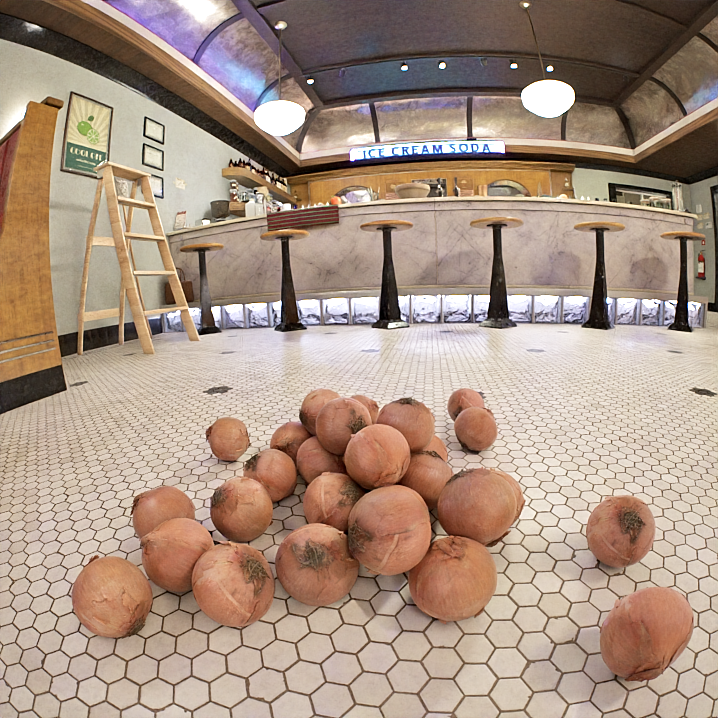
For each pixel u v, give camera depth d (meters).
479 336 1.808
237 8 2.138
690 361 1.042
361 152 4.912
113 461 0.544
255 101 3.601
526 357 1.250
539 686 0.171
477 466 0.510
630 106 3.375
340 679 0.201
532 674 0.183
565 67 2.967
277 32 2.632
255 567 0.252
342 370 1.182
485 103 4.157
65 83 1.494
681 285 1.827
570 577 0.271
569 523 0.350
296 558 0.260
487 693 0.176
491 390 0.880
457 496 0.285
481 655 0.210
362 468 0.358
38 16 0.833
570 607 0.237
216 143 3.554
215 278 2.974
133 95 2.193
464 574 0.229
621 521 0.255
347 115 4.636
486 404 0.779
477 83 3.711
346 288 2.753
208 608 0.224
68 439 0.629
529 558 0.309
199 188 3.363
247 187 4.338
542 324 2.279
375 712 0.172
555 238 2.343
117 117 2.098
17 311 0.836
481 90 3.833
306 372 1.176
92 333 2.190
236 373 1.208
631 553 0.242
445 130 4.640
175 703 0.163
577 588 0.256
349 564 0.267
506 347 1.467
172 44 2.087
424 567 0.248
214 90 2.744
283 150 4.490
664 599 0.149
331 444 0.421
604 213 2.196
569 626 0.218
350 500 0.356
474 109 4.294
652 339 1.557
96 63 1.648
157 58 1.917
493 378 0.991
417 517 0.253
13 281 0.809
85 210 2.011
